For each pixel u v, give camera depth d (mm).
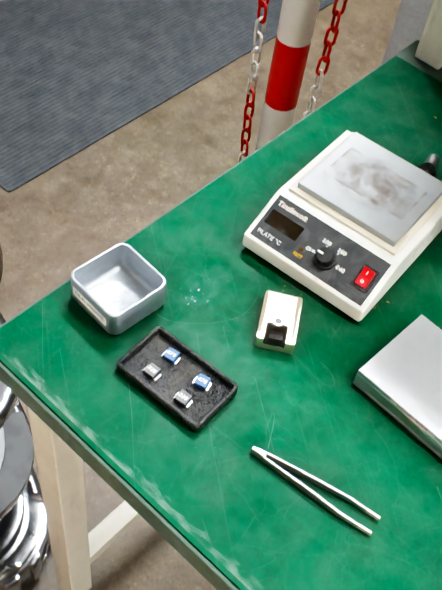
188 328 787
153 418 723
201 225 871
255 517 677
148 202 1927
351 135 895
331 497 696
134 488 681
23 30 2271
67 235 1836
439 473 721
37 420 864
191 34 2348
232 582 642
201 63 2270
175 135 2082
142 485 683
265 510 682
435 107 1042
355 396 761
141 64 2235
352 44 2414
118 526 1284
